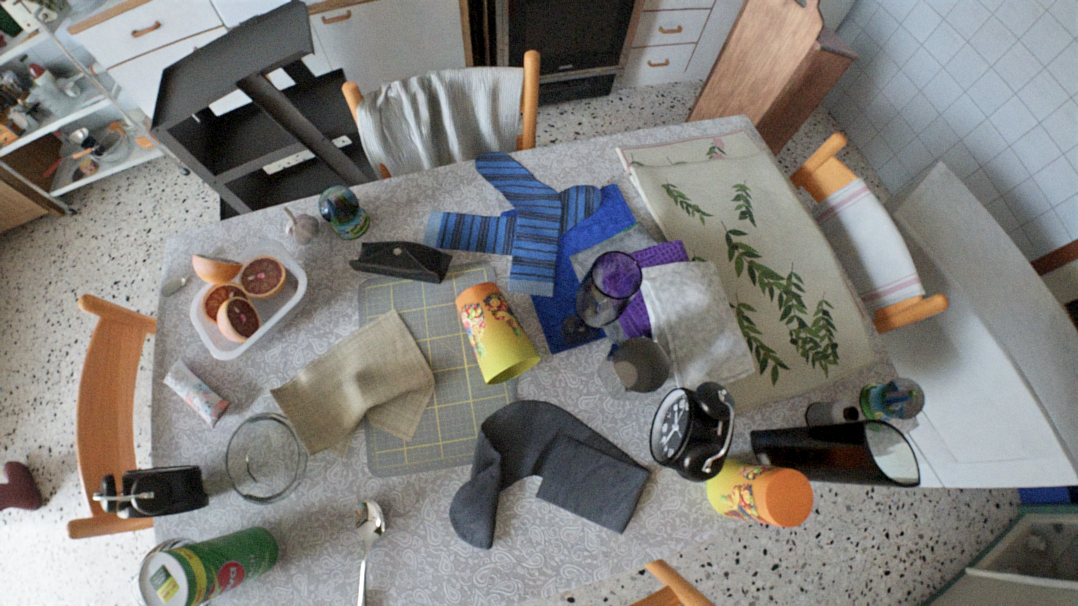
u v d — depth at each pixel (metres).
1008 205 1.100
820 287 0.594
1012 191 1.073
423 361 0.545
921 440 0.804
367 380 0.517
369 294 0.591
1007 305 0.596
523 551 0.449
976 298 0.603
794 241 0.632
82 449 0.428
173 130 0.946
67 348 1.282
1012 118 1.004
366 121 0.728
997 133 1.079
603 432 0.513
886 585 0.961
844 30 1.629
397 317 0.574
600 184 0.684
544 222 0.640
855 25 1.560
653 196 0.658
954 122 1.246
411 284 0.598
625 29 1.440
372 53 1.447
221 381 0.531
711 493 0.465
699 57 1.729
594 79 1.653
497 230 0.639
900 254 0.578
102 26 0.957
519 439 0.504
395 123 0.776
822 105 1.903
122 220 1.552
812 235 0.631
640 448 0.503
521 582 0.432
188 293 0.589
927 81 1.310
